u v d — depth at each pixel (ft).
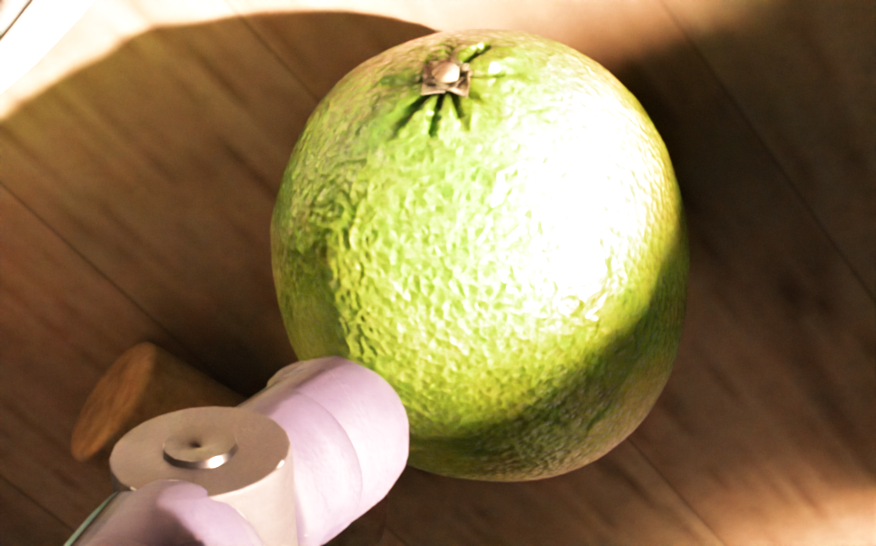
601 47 0.613
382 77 0.530
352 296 0.515
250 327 0.718
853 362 0.725
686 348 0.721
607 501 0.794
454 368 0.513
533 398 0.523
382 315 0.511
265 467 0.327
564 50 0.541
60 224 0.679
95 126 0.644
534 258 0.497
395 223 0.503
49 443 0.774
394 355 0.517
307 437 0.349
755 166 0.650
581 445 0.558
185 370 0.701
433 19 0.606
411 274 0.503
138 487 0.321
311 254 0.523
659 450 0.768
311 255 0.523
